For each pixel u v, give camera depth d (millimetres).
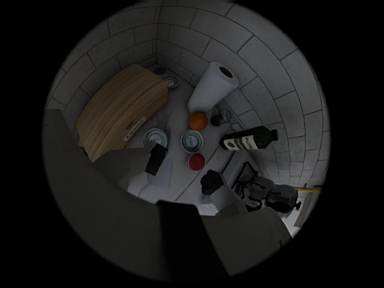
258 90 183
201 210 315
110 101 162
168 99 339
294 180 179
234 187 291
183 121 344
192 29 111
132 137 280
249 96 230
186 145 326
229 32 73
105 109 156
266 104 193
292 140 153
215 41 129
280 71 68
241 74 185
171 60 304
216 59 195
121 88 174
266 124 247
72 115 108
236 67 176
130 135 253
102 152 147
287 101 108
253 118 286
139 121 245
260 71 125
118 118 168
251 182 237
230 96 297
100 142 146
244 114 312
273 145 270
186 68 309
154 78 205
